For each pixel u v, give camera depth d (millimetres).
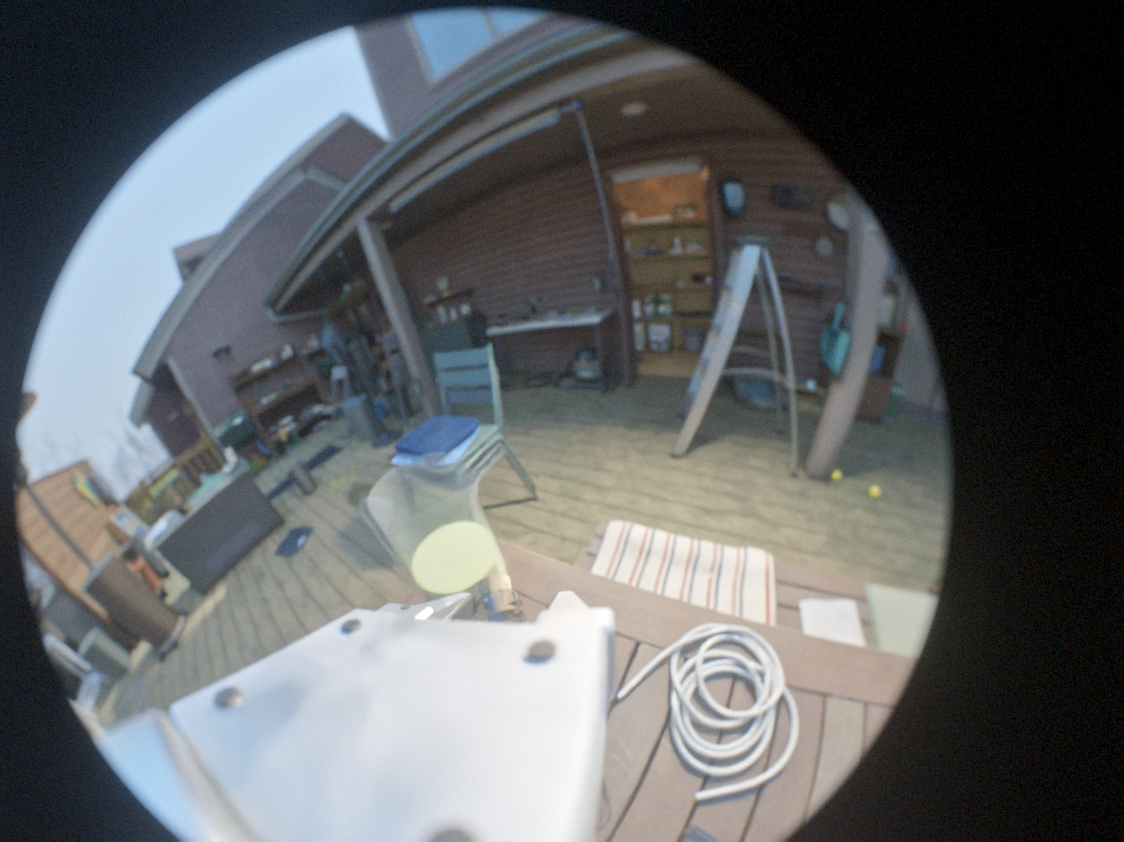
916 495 597
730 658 236
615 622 331
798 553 843
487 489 1870
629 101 767
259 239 3043
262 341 3681
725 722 183
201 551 1663
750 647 230
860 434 1110
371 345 4759
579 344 2990
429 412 2915
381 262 2013
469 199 2418
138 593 1138
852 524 773
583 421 2251
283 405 4235
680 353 3056
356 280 4179
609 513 1424
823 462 985
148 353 2276
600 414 2274
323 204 3594
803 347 1522
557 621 68
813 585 426
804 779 93
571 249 2340
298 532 2029
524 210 2277
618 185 2340
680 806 139
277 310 3593
